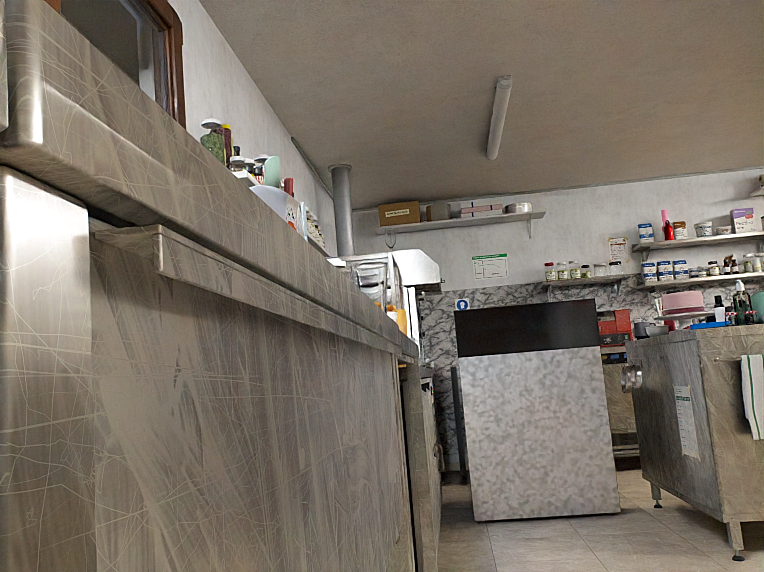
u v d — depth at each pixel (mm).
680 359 3023
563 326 3774
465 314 3826
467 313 3825
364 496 739
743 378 2742
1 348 163
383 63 3367
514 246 5974
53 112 169
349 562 610
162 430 249
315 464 505
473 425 3761
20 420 165
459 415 5375
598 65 3600
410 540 1242
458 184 5625
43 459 172
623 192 5933
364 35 3082
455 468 5800
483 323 3811
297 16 2880
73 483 184
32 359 171
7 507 159
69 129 176
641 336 3743
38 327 175
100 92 194
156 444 243
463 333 3814
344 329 566
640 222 5889
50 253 183
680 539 3101
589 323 3764
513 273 5948
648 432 3640
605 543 3126
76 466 186
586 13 3058
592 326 3761
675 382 3121
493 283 5955
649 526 3380
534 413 3742
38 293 176
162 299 260
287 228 416
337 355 649
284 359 441
